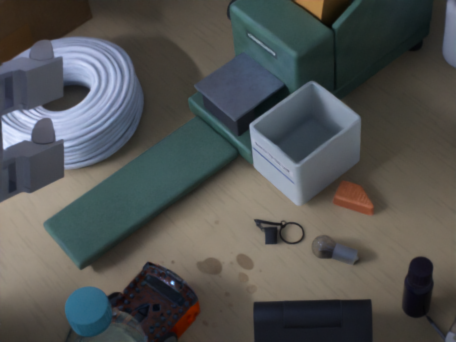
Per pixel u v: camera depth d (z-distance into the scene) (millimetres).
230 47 1083
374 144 971
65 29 1118
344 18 914
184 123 1016
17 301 893
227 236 917
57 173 600
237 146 958
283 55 915
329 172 916
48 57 572
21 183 581
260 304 763
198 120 989
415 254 882
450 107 993
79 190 972
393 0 953
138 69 1075
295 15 931
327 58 933
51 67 566
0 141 544
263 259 896
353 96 1016
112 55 1016
